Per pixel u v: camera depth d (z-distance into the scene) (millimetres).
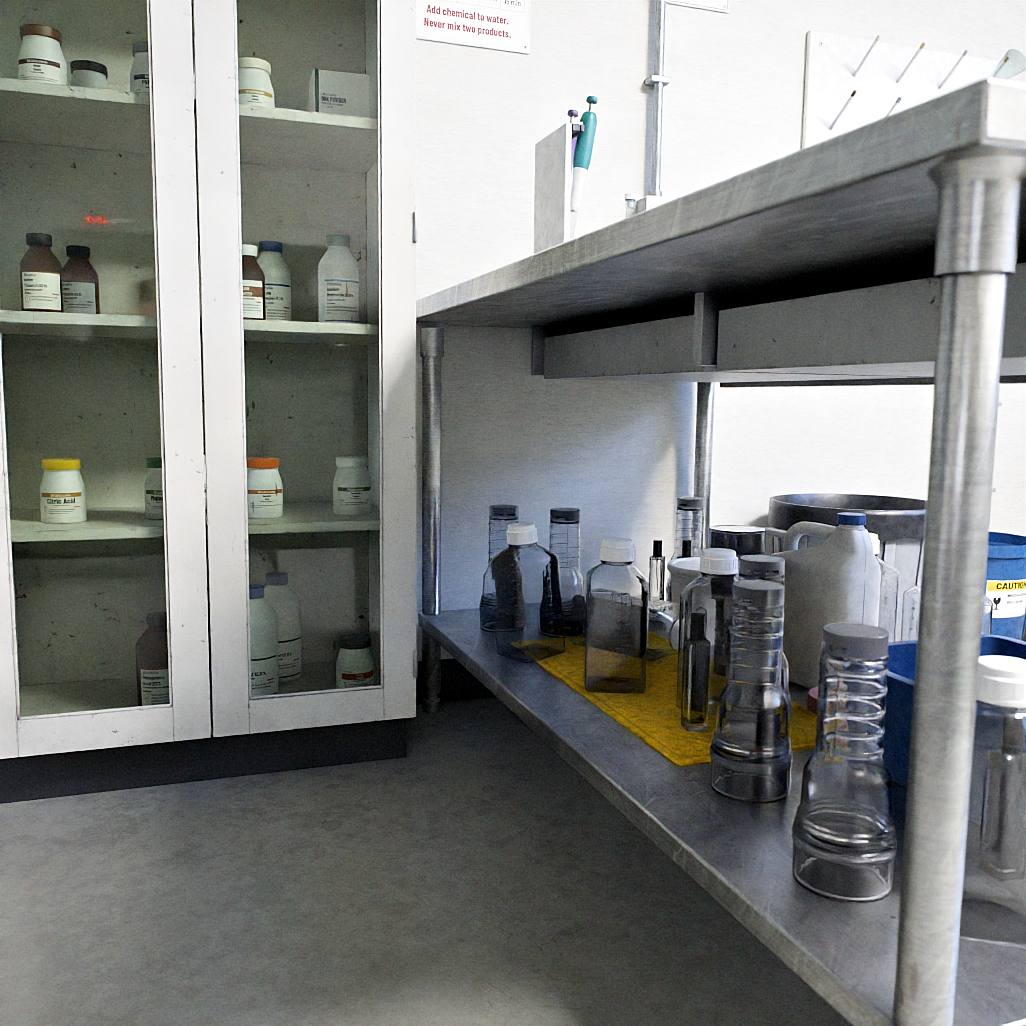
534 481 2178
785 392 2372
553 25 2068
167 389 1546
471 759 1825
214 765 1712
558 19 2070
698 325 1396
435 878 1370
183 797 1637
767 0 2230
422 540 2049
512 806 1616
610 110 2134
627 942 1214
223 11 1508
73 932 1222
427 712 2084
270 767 1746
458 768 1780
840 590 1492
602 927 1248
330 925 1245
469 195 2051
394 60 1603
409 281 1655
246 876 1370
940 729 673
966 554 655
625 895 1329
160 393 1547
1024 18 2478
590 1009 1079
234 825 1532
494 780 1726
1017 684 813
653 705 1451
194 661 1611
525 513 2180
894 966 792
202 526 1589
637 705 1450
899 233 891
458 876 1377
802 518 2078
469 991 1110
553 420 2176
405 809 1599
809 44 2264
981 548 658
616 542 1501
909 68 2362
